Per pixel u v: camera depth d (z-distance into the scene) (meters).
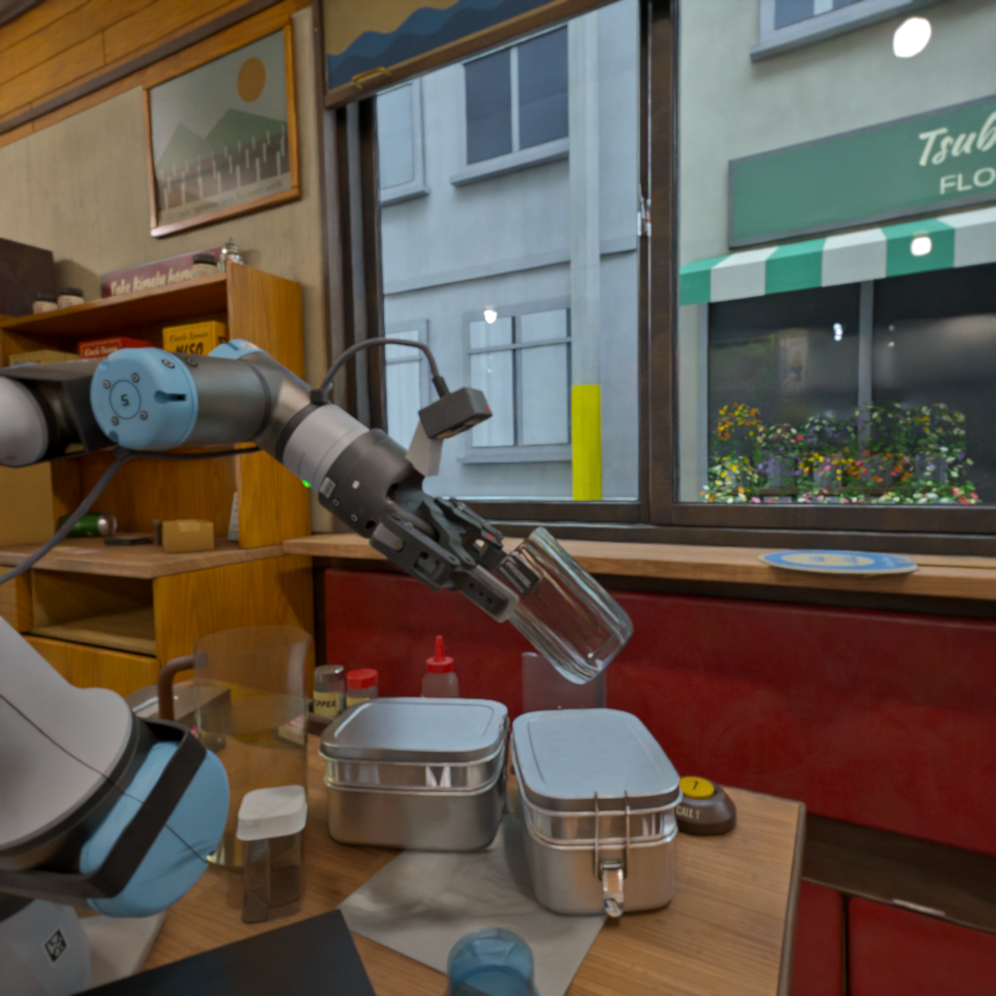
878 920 0.910
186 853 0.383
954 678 0.936
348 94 1.420
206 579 1.325
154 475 1.837
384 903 0.552
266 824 0.531
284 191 1.546
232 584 1.381
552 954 0.492
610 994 0.456
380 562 1.467
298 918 0.539
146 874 0.357
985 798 0.928
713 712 1.098
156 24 1.745
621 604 1.164
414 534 0.423
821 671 1.016
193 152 1.700
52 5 1.951
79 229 1.965
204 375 0.417
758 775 1.070
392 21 1.365
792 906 0.542
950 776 0.946
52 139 1.998
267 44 1.555
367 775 0.623
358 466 0.463
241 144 1.616
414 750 0.609
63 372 0.423
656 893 0.531
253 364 0.478
